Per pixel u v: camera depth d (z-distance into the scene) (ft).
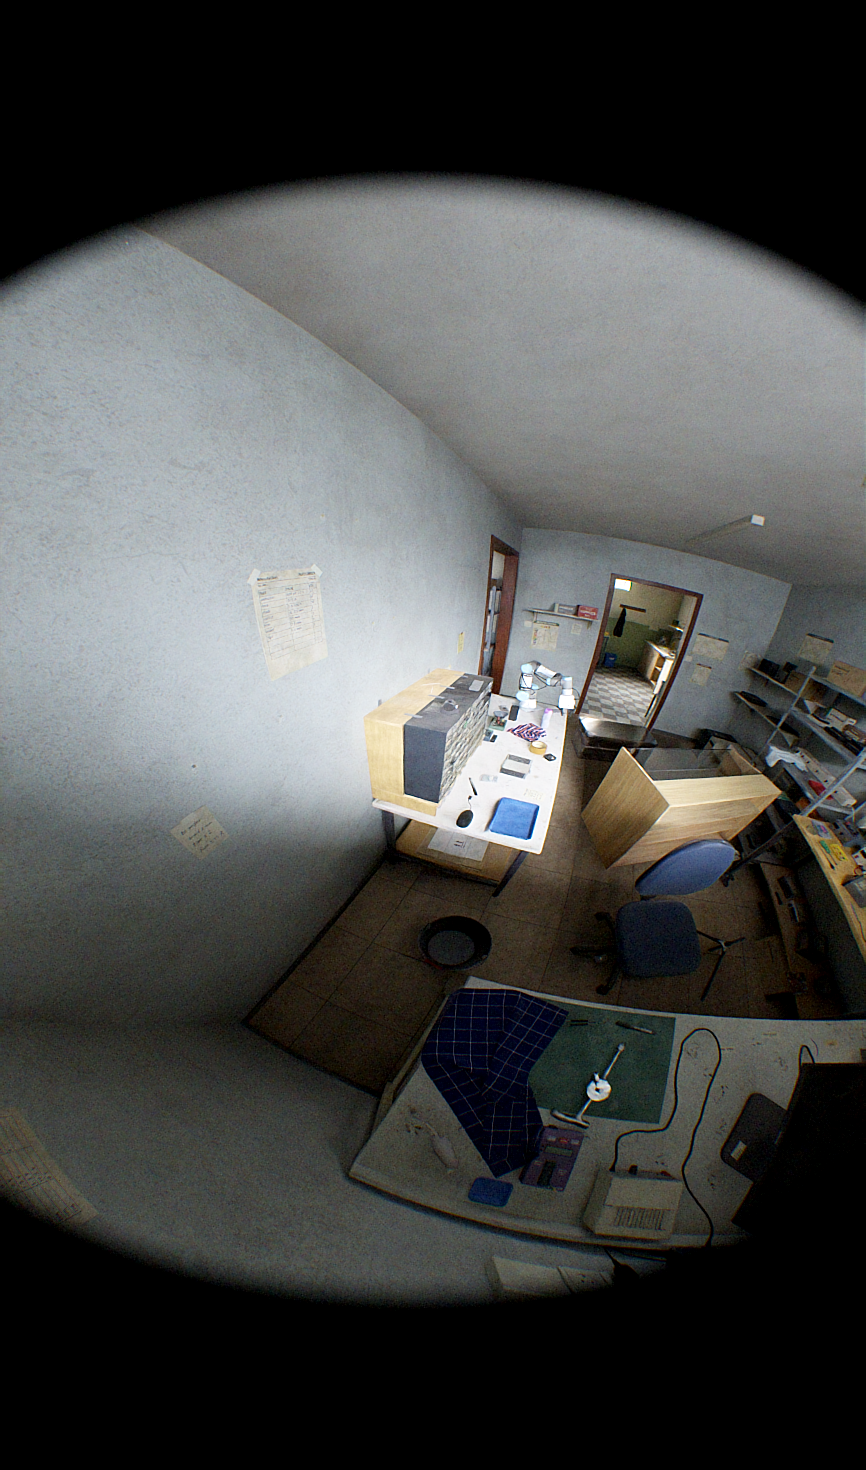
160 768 1.545
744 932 3.365
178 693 1.537
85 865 1.092
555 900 5.028
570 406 1.373
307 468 1.465
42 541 0.539
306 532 1.837
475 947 4.211
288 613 2.085
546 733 6.383
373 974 3.756
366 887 5.424
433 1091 1.078
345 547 2.278
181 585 1.266
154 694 1.391
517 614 10.917
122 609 1.034
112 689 1.147
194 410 0.624
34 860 0.813
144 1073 0.676
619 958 2.798
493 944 4.276
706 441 1.219
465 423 2.040
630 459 2.183
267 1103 0.963
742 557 4.769
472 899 5.189
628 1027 1.366
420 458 2.437
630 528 5.778
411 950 4.211
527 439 2.278
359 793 4.191
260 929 2.798
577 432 1.859
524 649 11.712
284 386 0.828
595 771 8.787
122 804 1.325
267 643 2.030
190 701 1.634
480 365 0.963
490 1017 1.710
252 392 0.739
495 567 10.024
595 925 4.386
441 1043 1.498
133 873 1.402
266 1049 2.060
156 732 1.469
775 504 1.752
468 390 1.354
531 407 1.525
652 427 1.339
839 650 3.609
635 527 5.545
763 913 3.545
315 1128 0.815
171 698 1.503
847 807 2.905
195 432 0.730
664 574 7.427
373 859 5.528
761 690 7.161
